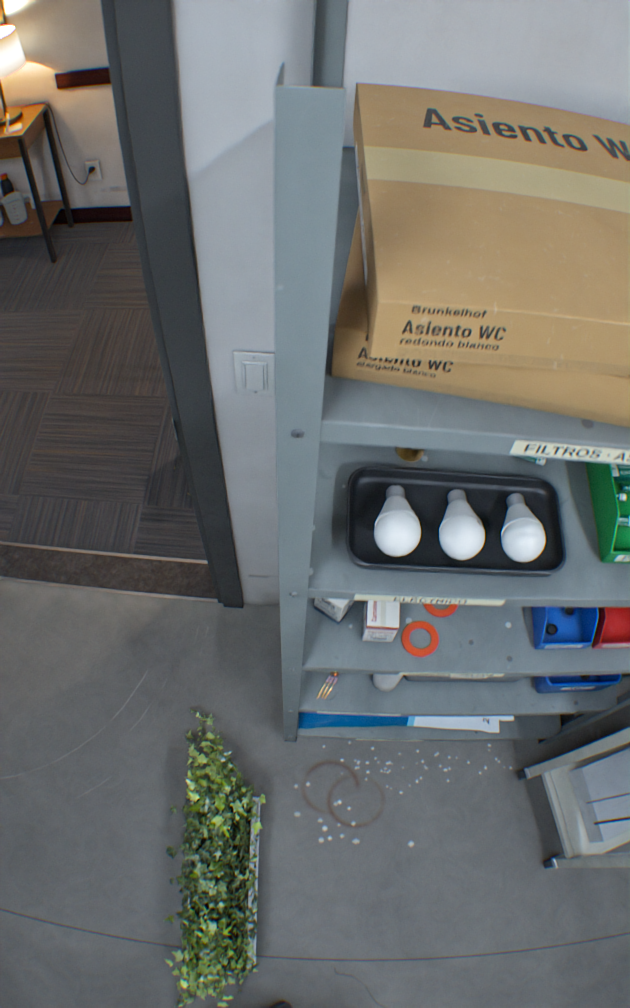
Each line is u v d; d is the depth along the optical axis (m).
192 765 1.903
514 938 1.616
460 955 1.592
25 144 2.438
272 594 2.098
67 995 1.450
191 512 2.361
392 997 1.518
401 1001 1.509
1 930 1.543
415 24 0.608
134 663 2.065
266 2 0.592
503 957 1.582
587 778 1.606
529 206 0.518
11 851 1.696
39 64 2.369
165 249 0.915
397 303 0.444
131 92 0.684
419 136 0.572
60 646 2.077
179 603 2.182
